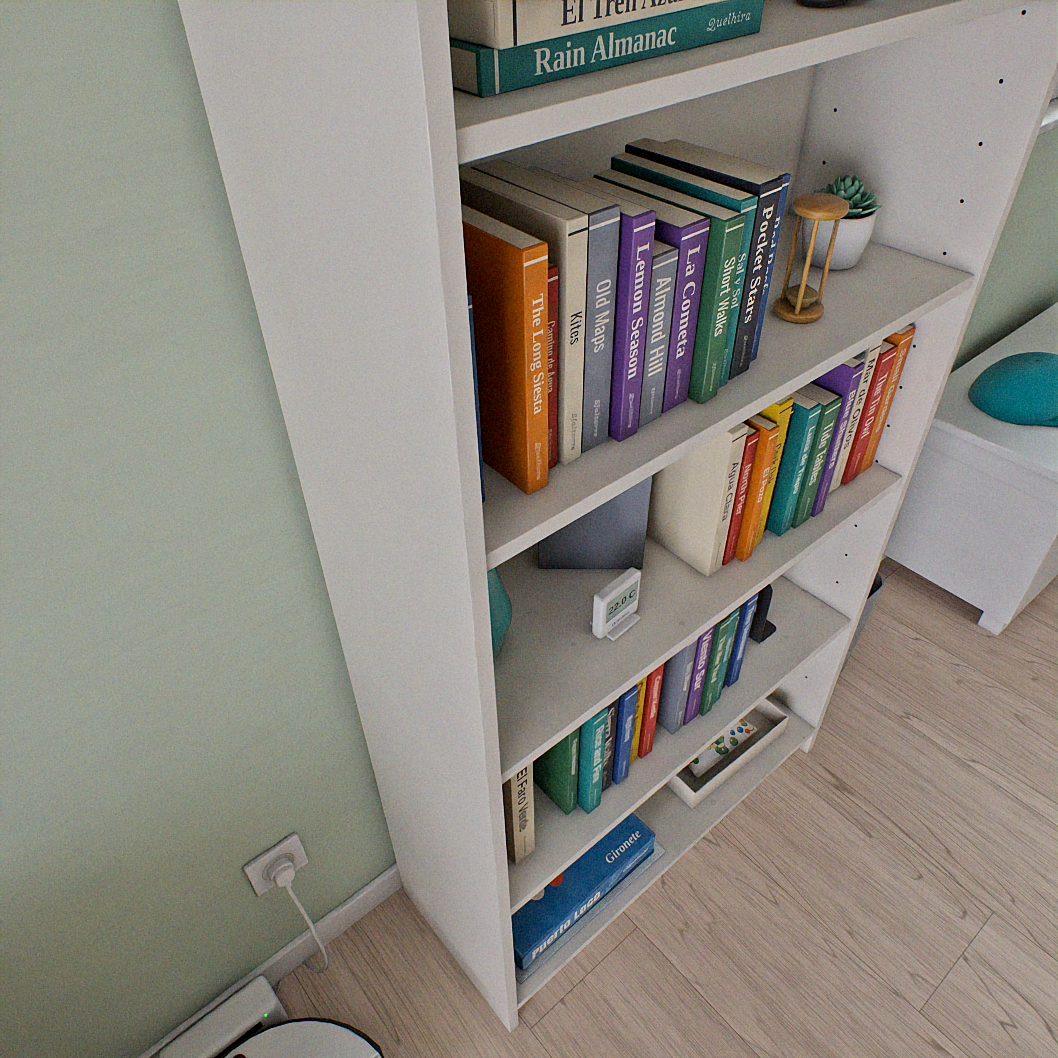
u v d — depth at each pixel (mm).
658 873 1408
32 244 614
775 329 912
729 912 1444
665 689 1206
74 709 846
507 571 1076
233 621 927
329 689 1096
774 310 936
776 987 1352
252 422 814
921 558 1966
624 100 505
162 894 1082
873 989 1348
